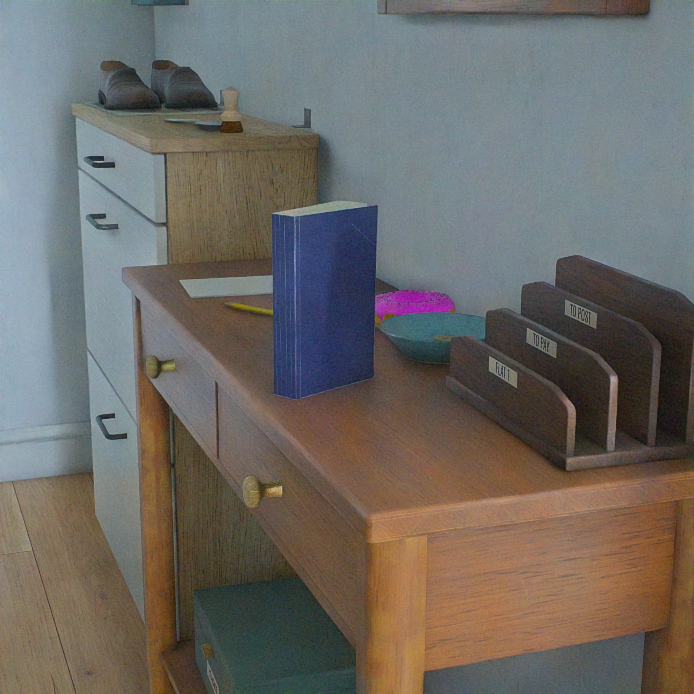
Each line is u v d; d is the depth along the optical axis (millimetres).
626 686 1290
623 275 1147
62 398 3333
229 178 1956
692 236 1120
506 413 1141
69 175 3201
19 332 3253
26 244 3206
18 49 3088
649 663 1125
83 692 2288
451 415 1180
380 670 992
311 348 1228
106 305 2451
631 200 1207
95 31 3139
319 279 1219
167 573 1958
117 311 2334
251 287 1717
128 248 2171
